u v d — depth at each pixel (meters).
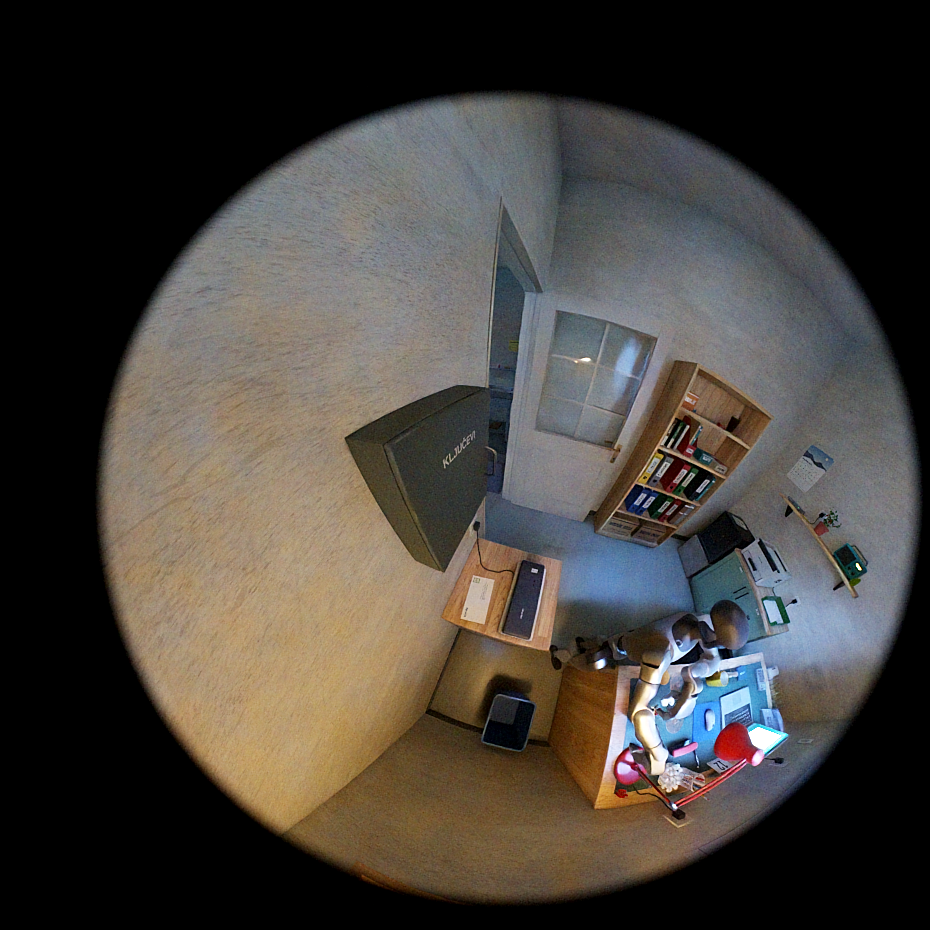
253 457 0.074
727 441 1.002
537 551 1.781
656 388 1.068
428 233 0.103
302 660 0.114
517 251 0.363
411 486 0.211
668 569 1.670
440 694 0.821
